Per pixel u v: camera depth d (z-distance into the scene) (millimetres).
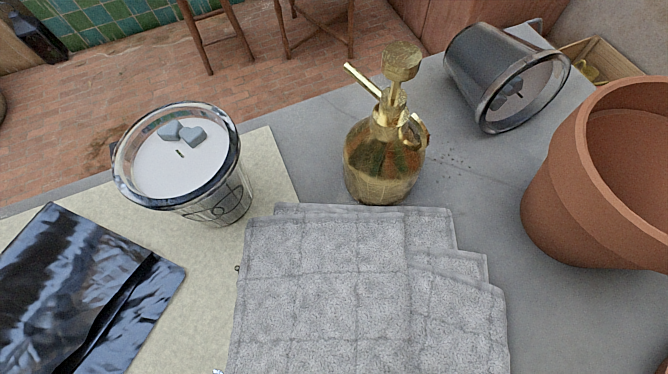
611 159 262
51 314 257
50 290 267
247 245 271
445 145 324
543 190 232
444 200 297
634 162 253
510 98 301
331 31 1575
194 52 1668
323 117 347
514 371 234
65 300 258
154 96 1542
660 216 243
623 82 204
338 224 270
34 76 1642
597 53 1384
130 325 255
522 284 261
